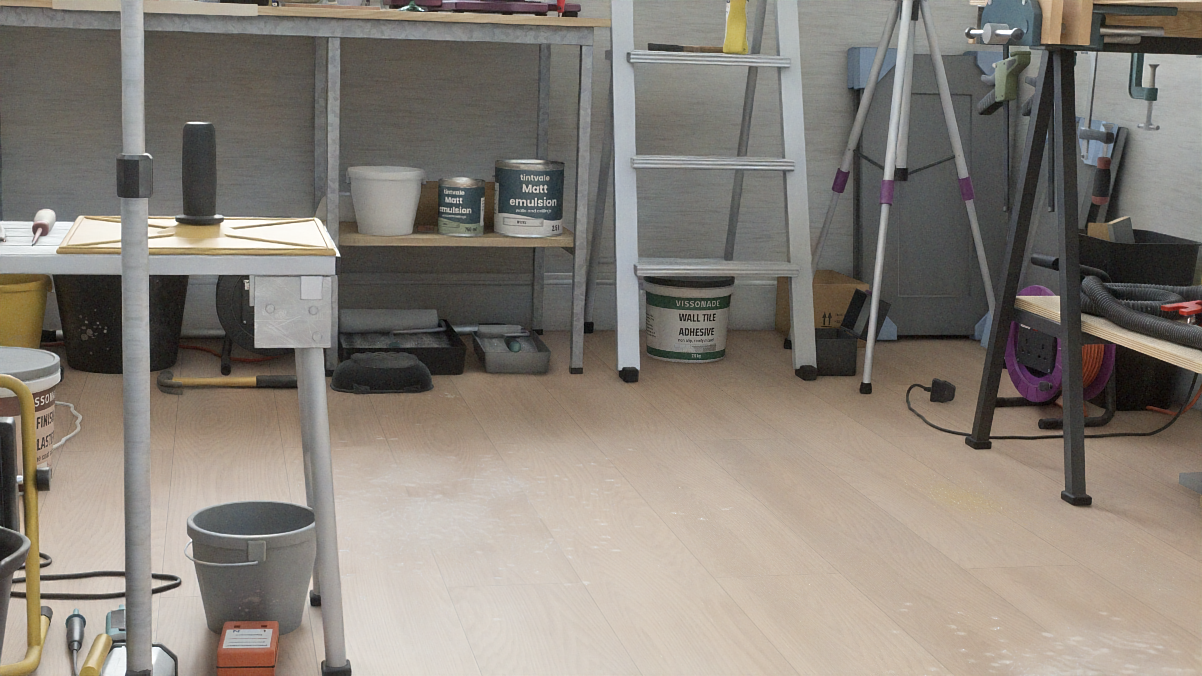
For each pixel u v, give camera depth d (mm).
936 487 2984
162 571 2393
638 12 4305
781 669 2105
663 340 4028
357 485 2867
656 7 4312
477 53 4238
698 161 3853
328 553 1997
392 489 2850
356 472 2949
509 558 2504
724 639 2202
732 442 3258
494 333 4034
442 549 2536
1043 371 3514
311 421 1967
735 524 2717
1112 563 2583
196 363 3818
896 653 2174
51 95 4045
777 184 4462
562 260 4377
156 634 2150
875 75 3968
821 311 4245
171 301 3702
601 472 3006
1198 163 3722
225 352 3837
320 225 2136
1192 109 3744
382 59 4192
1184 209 3776
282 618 2152
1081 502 2896
